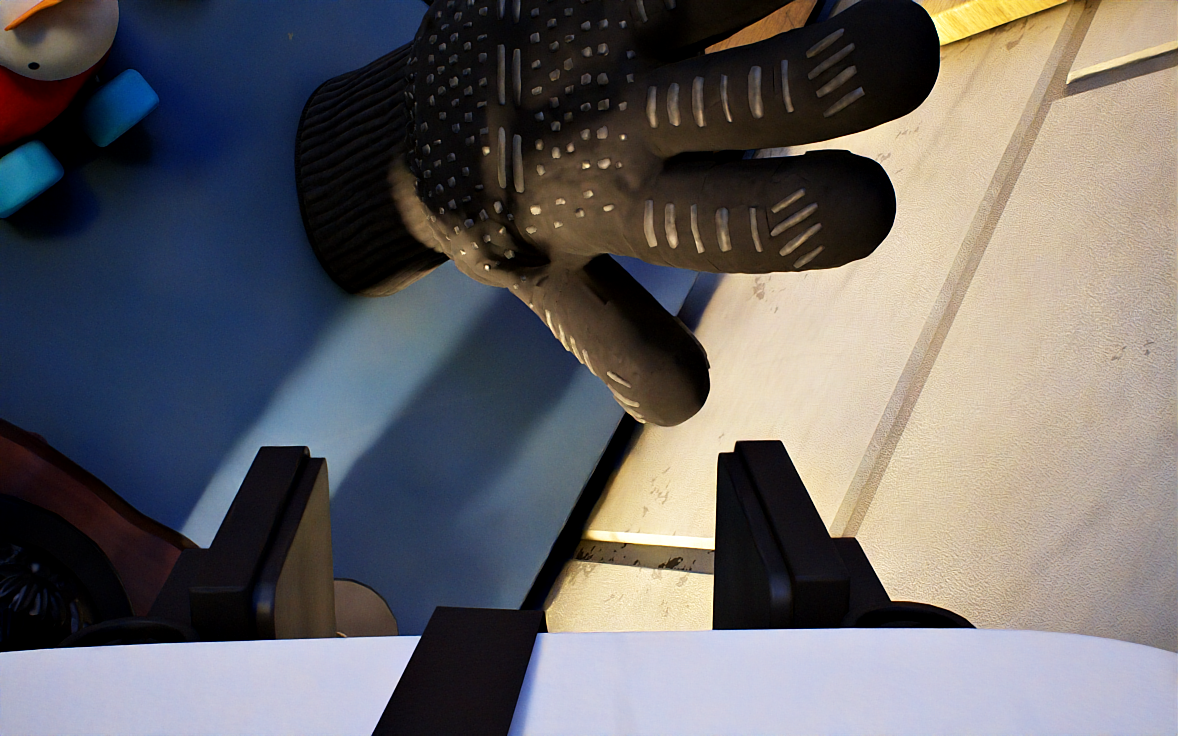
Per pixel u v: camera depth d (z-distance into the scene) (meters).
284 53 0.598
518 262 0.474
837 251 0.357
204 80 0.580
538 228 0.450
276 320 0.589
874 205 0.349
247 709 0.083
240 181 0.585
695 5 0.381
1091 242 0.519
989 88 0.638
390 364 0.614
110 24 0.488
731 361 0.672
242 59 0.589
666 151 0.403
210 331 0.575
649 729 0.082
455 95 0.469
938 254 0.591
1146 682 0.089
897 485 0.522
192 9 0.579
